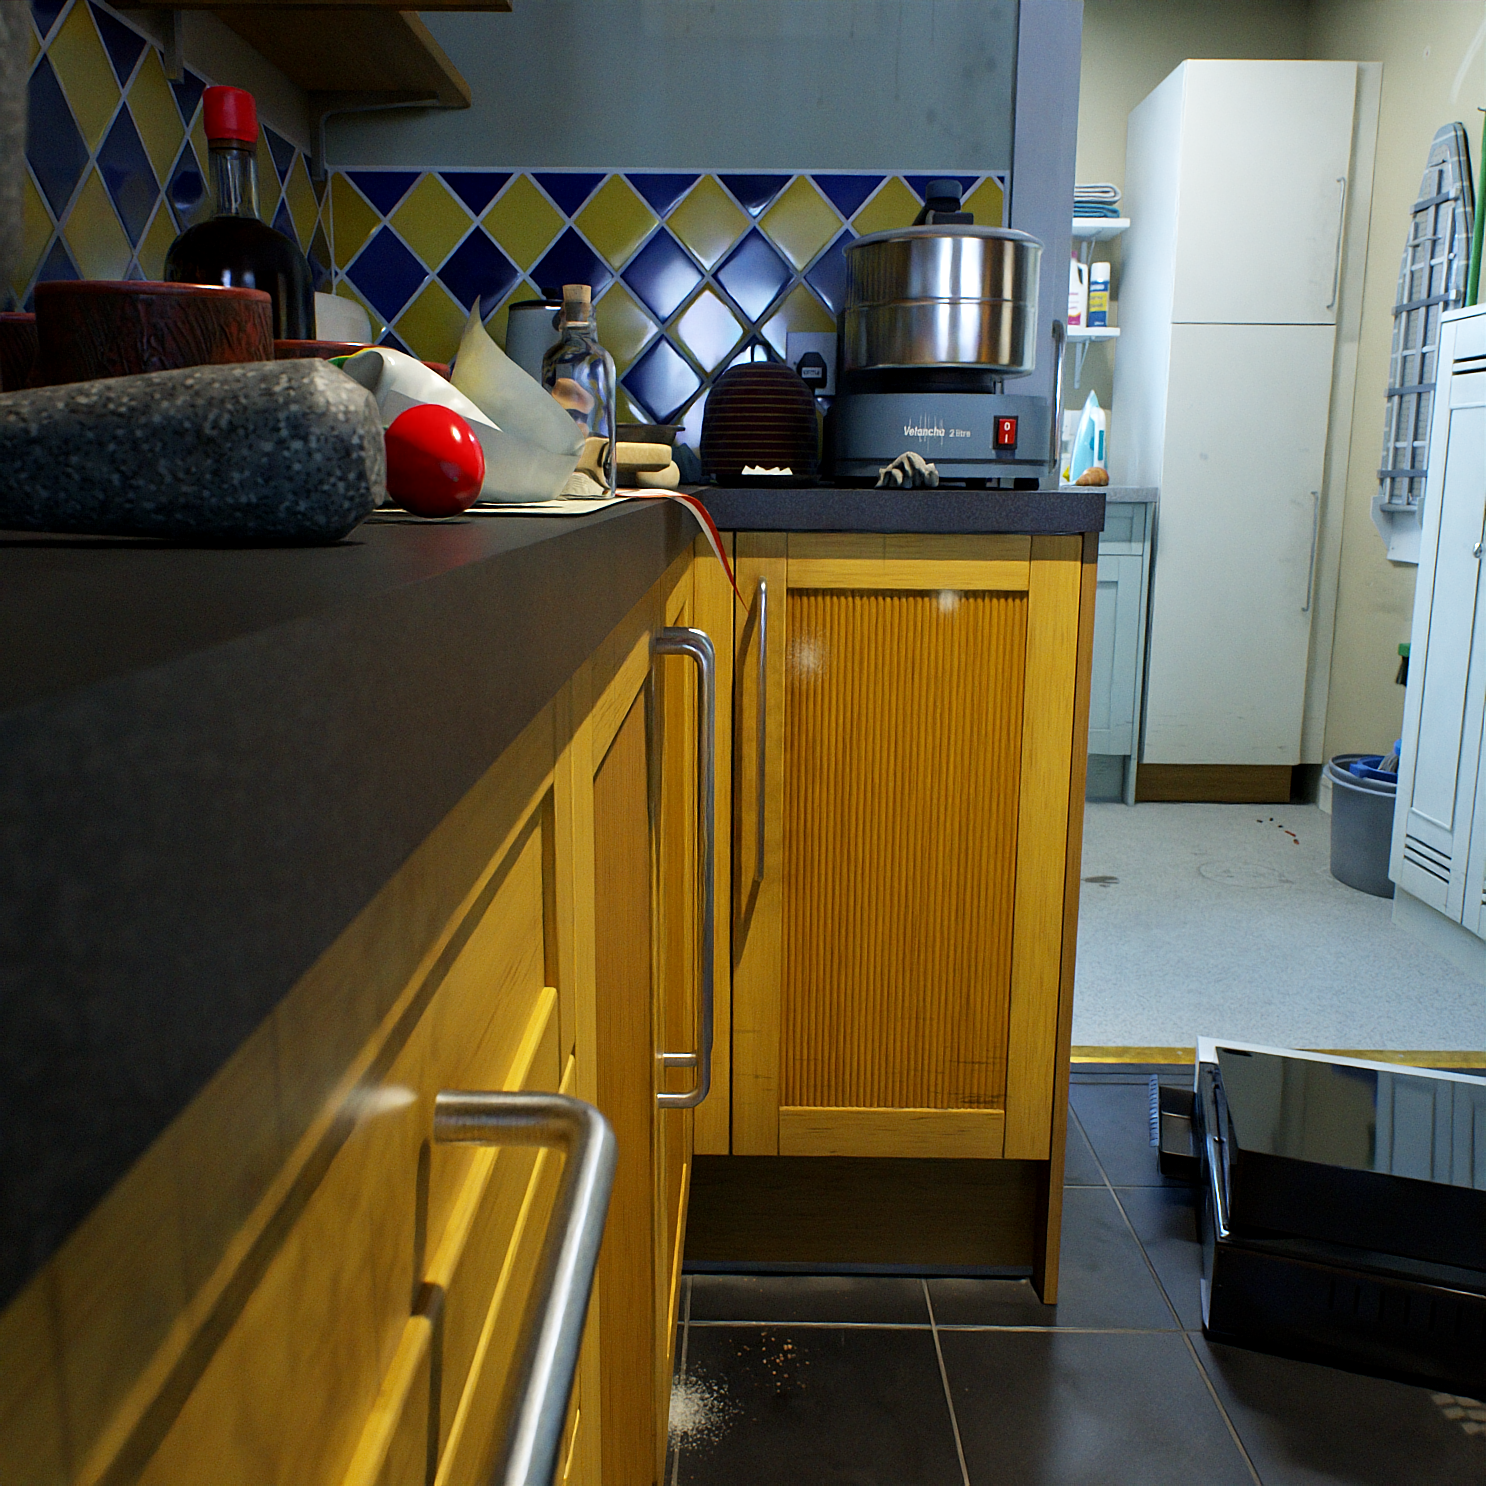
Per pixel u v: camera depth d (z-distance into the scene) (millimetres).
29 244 1106
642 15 1848
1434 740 2647
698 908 880
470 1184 305
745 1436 1309
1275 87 3489
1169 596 3727
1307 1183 1411
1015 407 1439
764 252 1894
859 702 1404
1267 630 3740
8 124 180
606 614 452
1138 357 3894
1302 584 3717
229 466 270
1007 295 1449
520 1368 186
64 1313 118
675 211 1885
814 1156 1555
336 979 195
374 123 1877
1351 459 3663
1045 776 1410
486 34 1855
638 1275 799
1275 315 3590
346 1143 215
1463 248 3029
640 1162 805
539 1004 408
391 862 183
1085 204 3895
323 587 183
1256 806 3841
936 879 1437
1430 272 3168
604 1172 241
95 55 1212
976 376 1515
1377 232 3523
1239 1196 1437
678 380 1927
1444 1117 1594
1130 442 3969
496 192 1884
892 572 1375
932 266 1430
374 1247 231
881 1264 1577
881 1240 1573
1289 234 3553
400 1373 241
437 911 258
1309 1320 1414
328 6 1244
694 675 1396
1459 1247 1366
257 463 270
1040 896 1434
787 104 1866
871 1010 1464
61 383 417
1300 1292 1413
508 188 1884
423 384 506
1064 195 1932
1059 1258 1511
